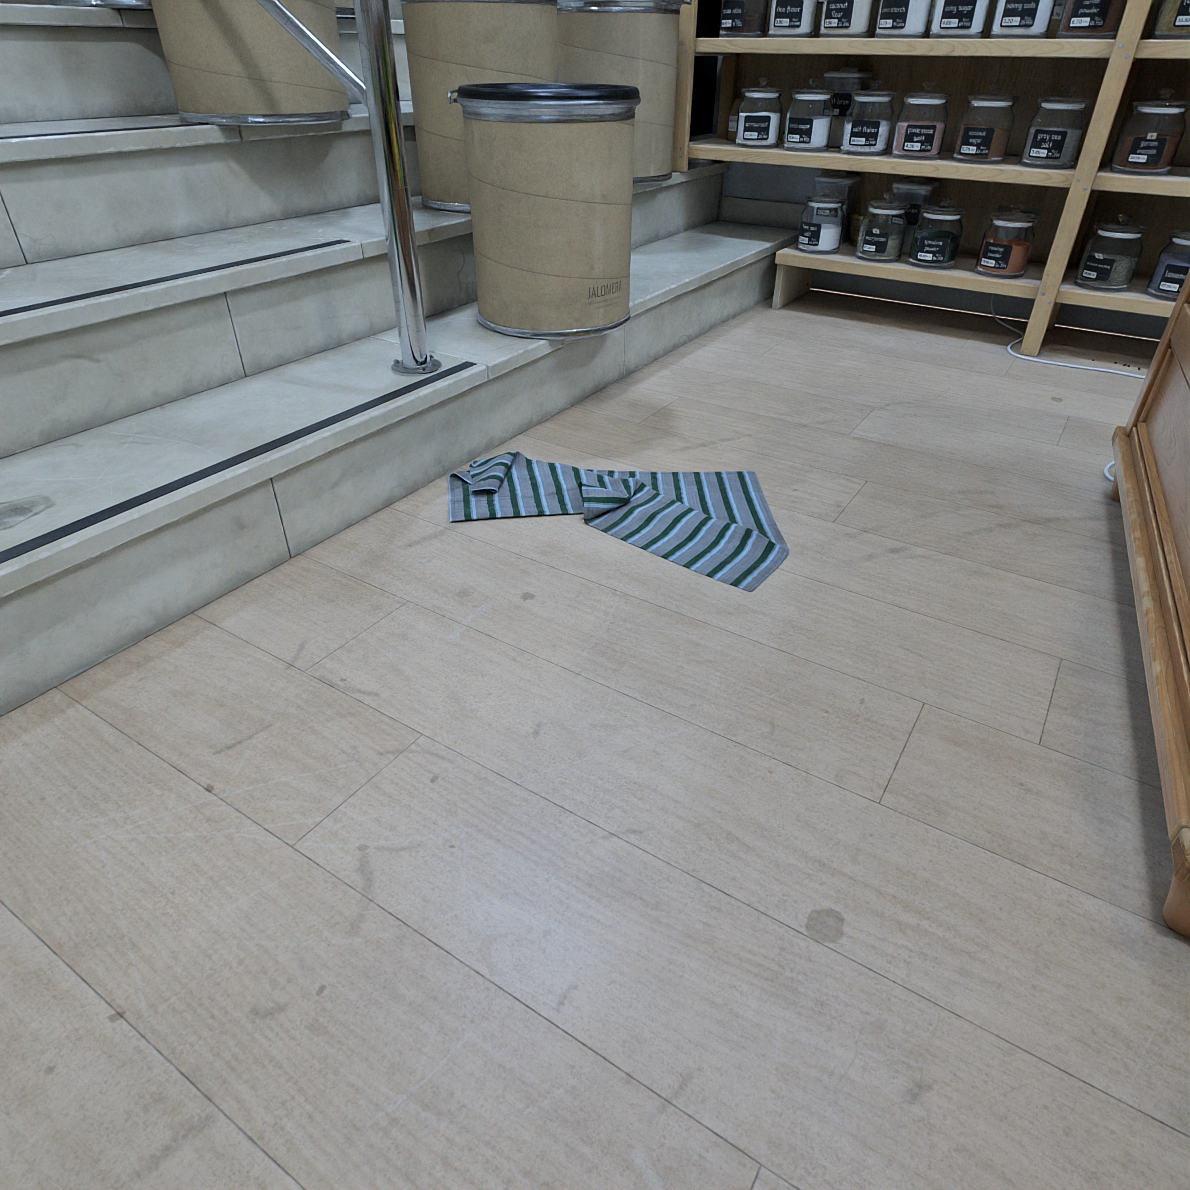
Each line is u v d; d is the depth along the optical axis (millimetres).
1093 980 692
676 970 696
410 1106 605
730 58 2424
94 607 1003
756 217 2653
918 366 2033
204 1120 596
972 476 1509
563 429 1678
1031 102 2110
